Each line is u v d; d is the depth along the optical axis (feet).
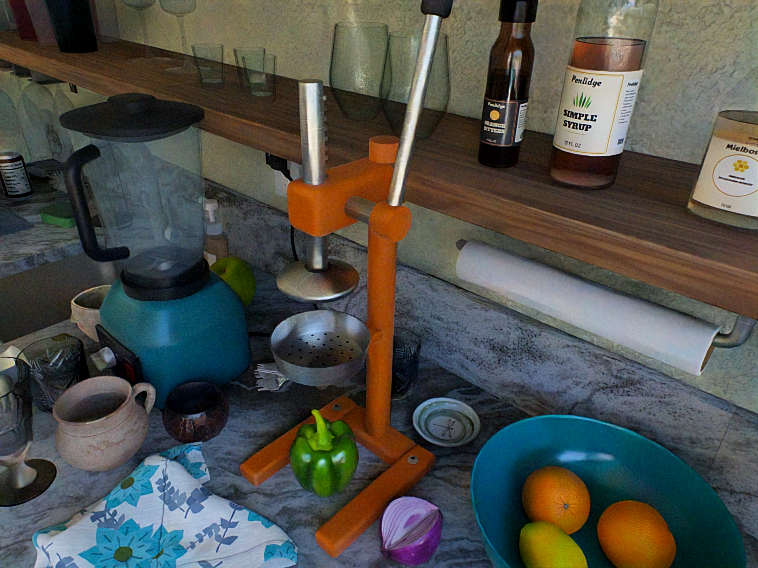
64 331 3.366
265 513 2.301
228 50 3.531
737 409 2.170
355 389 2.961
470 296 2.843
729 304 1.359
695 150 1.978
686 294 1.416
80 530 2.098
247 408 2.824
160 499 2.261
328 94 2.863
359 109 2.601
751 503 2.225
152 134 2.223
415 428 2.626
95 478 2.443
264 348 3.254
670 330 1.820
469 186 1.754
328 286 1.852
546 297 2.062
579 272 2.440
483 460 2.238
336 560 2.131
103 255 2.375
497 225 1.719
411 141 1.622
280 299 3.720
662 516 2.226
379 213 1.679
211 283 2.796
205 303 2.732
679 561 2.086
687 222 1.539
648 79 1.998
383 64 2.753
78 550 2.042
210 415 2.533
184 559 2.087
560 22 2.128
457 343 2.985
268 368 3.002
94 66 3.337
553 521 2.105
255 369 3.089
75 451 2.295
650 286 2.254
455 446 2.544
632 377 2.367
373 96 2.845
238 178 3.973
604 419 2.535
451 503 2.359
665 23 1.907
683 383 2.293
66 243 4.361
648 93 2.013
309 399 2.888
